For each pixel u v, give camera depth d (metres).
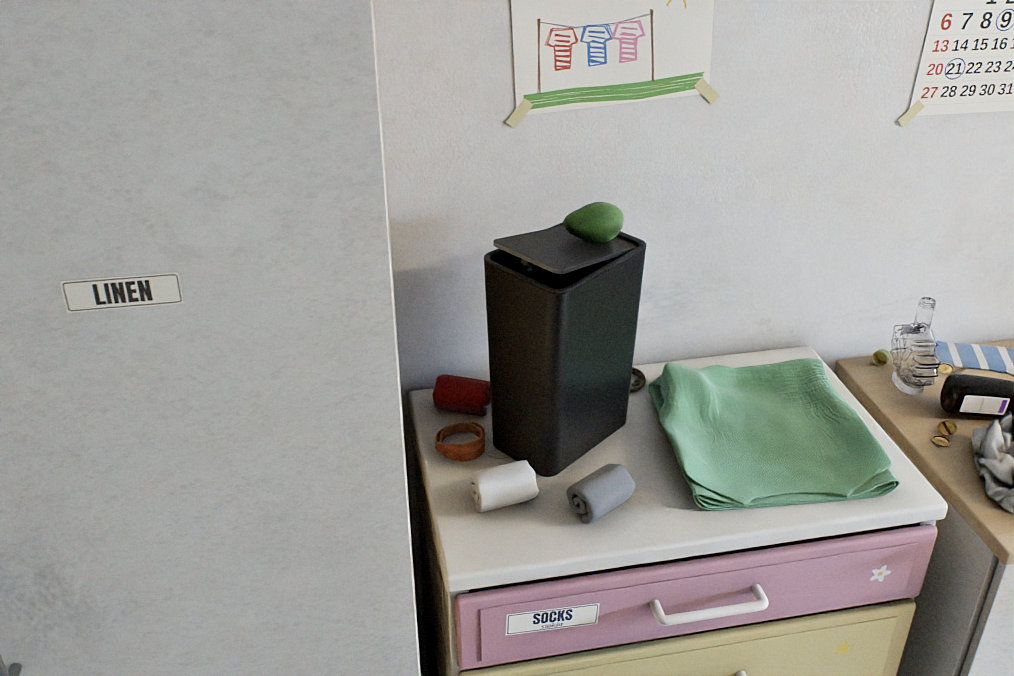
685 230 1.636
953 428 1.618
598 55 1.454
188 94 0.808
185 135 0.825
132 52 0.784
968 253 1.776
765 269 1.707
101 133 0.810
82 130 0.806
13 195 0.822
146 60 0.789
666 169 1.572
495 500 1.380
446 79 1.429
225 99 0.816
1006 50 1.583
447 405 1.596
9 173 0.812
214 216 0.865
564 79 1.463
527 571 1.319
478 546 1.348
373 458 1.031
